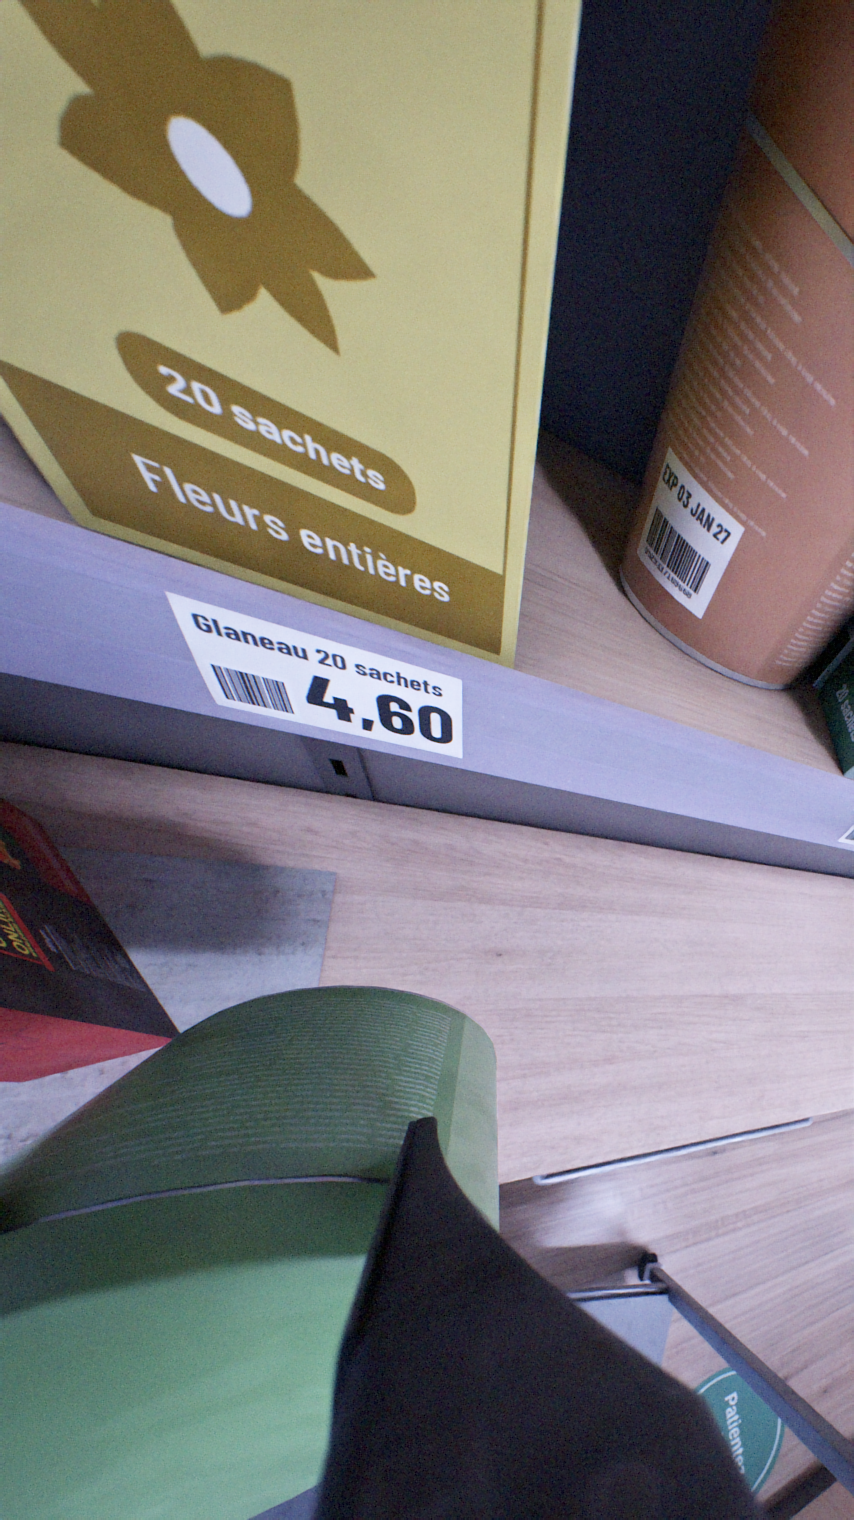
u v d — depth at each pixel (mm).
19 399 74
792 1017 551
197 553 96
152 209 60
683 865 555
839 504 131
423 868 402
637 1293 923
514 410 81
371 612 111
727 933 550
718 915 553
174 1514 75
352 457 84
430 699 121
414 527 96
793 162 88
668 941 503
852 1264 1401
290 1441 79
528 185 61
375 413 79
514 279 68
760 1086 492
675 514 142
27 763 302
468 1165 105
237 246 63
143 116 54
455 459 86
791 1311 1253
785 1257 1303
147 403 76
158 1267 59
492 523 96
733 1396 1105
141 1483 69
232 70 52
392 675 114
